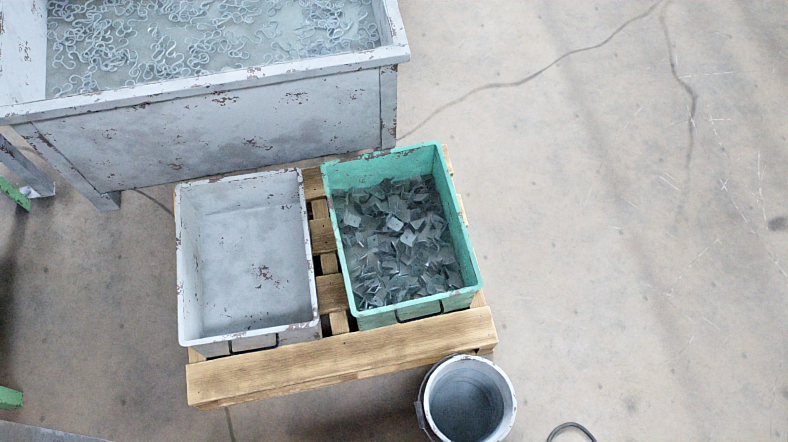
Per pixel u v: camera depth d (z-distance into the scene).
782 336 1.741
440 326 1.606
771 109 2.048
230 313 1.609
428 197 1.732
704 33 2.173
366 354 1.574
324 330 1.734
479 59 2.117
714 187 1.929
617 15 2.201
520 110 2.035
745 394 1.676
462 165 1.950
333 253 1.707
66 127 1.481
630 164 1.958
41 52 1.643
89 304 1.756
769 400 1.670
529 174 1.940
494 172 1.941
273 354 1.572
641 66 2.113
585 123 2.018
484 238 1.851
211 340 1.404
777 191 1.926
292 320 1.604
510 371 1.694
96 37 1.694
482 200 1.902
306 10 1.741
